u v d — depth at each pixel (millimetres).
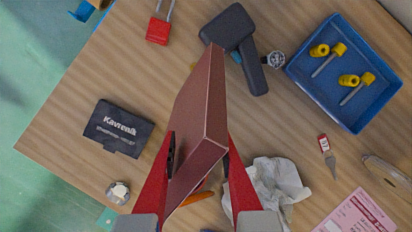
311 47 494
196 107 180
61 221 1311
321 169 542
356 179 554
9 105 1203
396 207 573
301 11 488
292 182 521
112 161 499
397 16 511
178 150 167
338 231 568
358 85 506
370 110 514
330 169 544
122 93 481
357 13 499
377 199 566
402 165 559
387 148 549
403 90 532
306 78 505
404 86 531
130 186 510
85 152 492
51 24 1166
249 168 502
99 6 831
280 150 527
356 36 477
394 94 494
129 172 506
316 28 491
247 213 103
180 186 154
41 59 1185
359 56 508
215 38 421
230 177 137
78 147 489
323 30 494
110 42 466
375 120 537
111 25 462
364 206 564
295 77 471
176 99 289
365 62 511
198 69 253
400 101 535
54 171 492
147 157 504
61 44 1183
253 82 453
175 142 170
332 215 561
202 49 482
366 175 554
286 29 491
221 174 524
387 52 516
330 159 539
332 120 528
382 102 503
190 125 171
